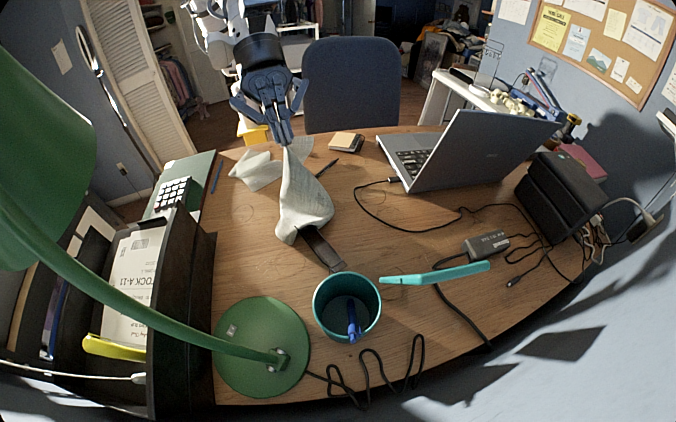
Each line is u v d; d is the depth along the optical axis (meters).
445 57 2.668
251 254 0.374
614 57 0.334
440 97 1.471
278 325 0.279
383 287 0.337
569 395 0.059
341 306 0.314
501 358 0.231
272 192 0.471
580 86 0.624
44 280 0.136
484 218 0.421
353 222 0.418
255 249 0.381
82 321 0.172
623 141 0.463
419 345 0.275
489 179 0.482
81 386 0.112
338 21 6.233
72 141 0.063
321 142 0.592
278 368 0.219
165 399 0.129
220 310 0.306
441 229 0.406
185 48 1.923
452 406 0.151
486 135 0.298
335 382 0.238
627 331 0.058
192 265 0.282
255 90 0.261
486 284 0.328
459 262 0.359
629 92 0.335
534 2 0.620
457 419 0.118
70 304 0.158
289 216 0.407
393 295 0.327
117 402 0.111
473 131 0.284
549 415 0.056
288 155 0.311
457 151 0.333
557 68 0.726
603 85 0.476
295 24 2.176
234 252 0.376
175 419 0.183
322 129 0.799
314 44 0.566
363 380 0.247
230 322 0.278
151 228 0.320
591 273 0.357
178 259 0.250
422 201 0.452
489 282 0.330
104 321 0.197
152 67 0.976
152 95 1.131
